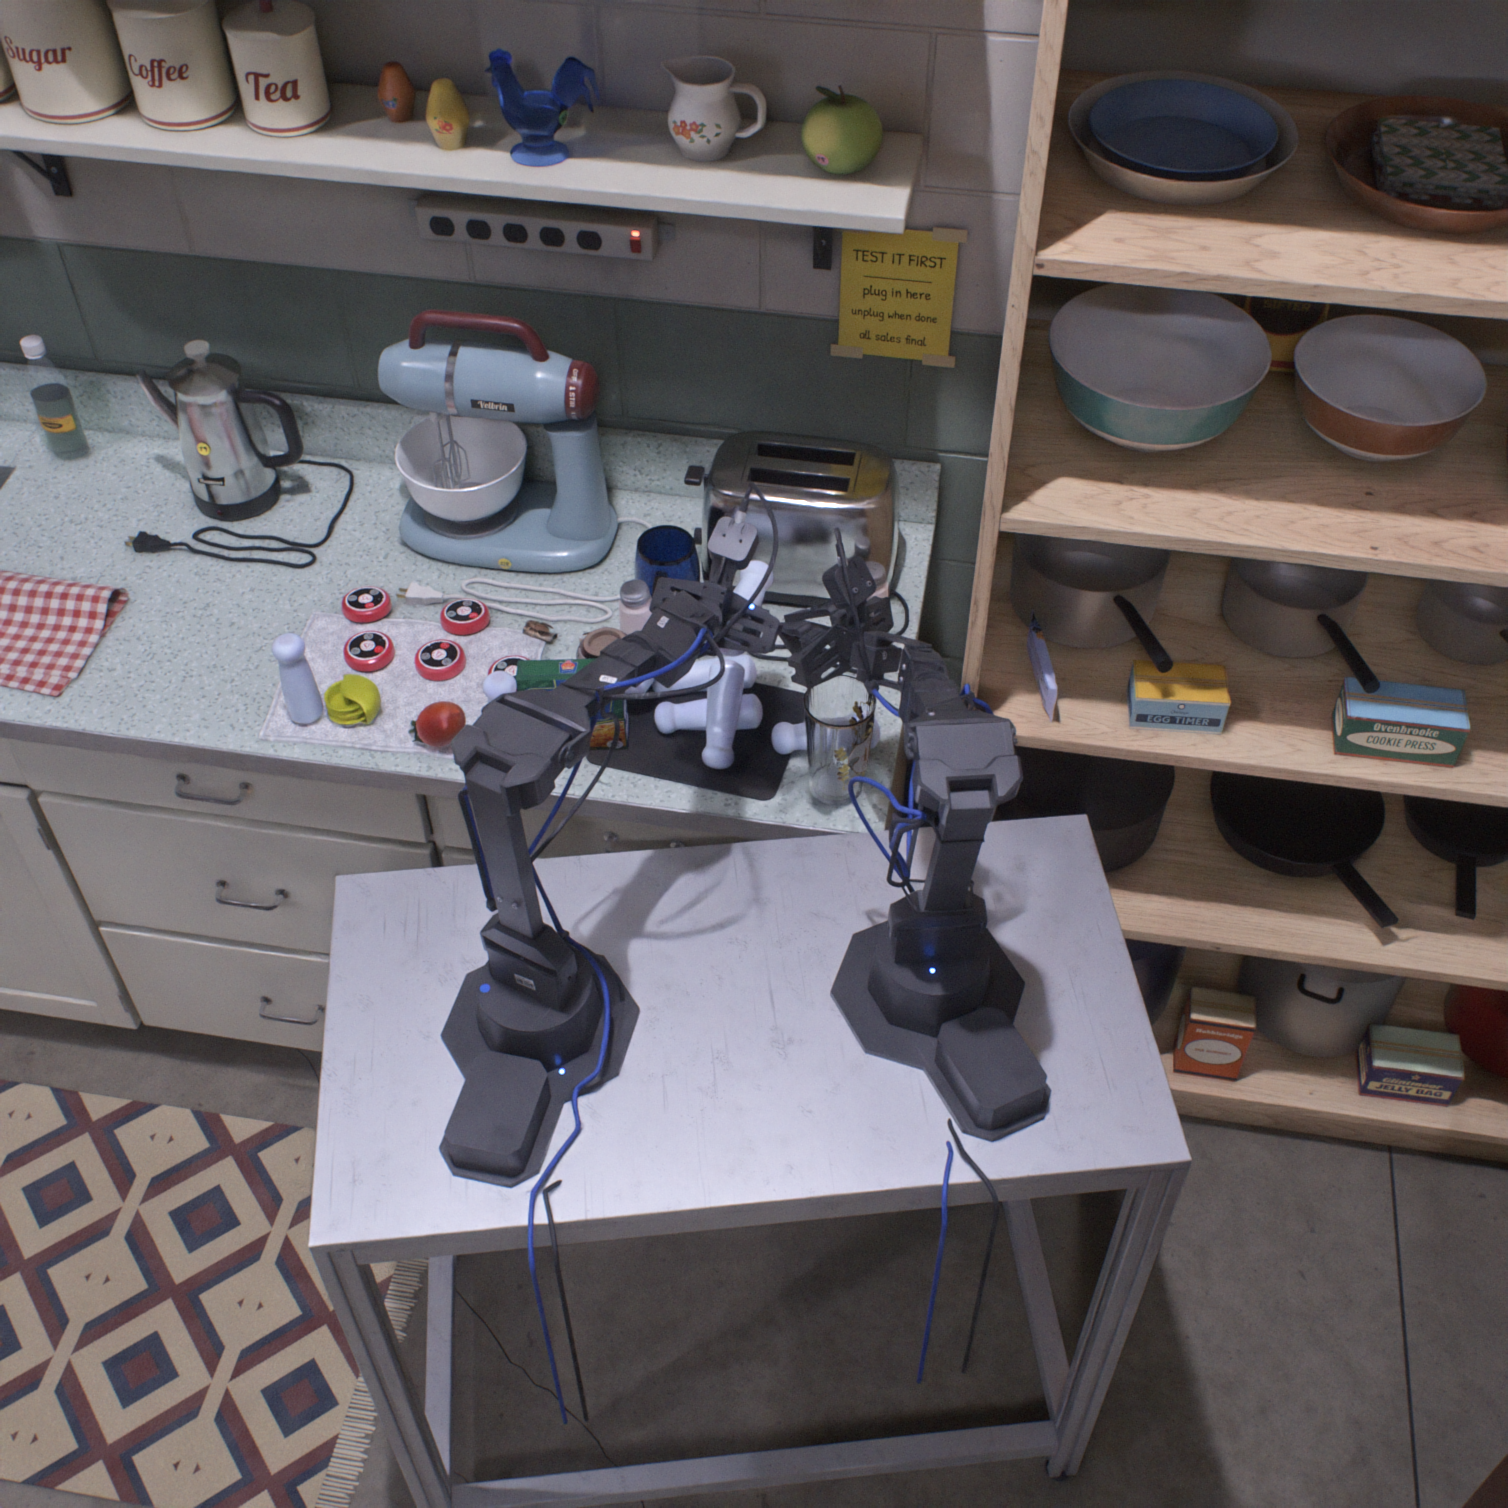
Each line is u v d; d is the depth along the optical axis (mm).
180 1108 2905
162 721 2276
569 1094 1860
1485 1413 2569
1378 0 1911
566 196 2044
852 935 2003
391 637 2378
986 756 1605
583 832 2295
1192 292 2118
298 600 2434
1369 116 1890
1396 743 2209
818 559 2351
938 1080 1873
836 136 1995
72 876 2613
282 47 2029
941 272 2258
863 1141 1833
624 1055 1896
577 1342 2639
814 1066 1894
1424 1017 2897
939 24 2026
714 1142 1831
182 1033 3010
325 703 2245
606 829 2282
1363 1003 2724
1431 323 2185
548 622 2405
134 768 2360
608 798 2189
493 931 1796
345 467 2625
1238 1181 2824
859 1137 1836
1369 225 1795
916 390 2407
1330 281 1724
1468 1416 2566
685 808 2178
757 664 2351
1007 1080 1821
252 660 2353
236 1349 2626
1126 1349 2634
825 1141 1832
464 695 2304
